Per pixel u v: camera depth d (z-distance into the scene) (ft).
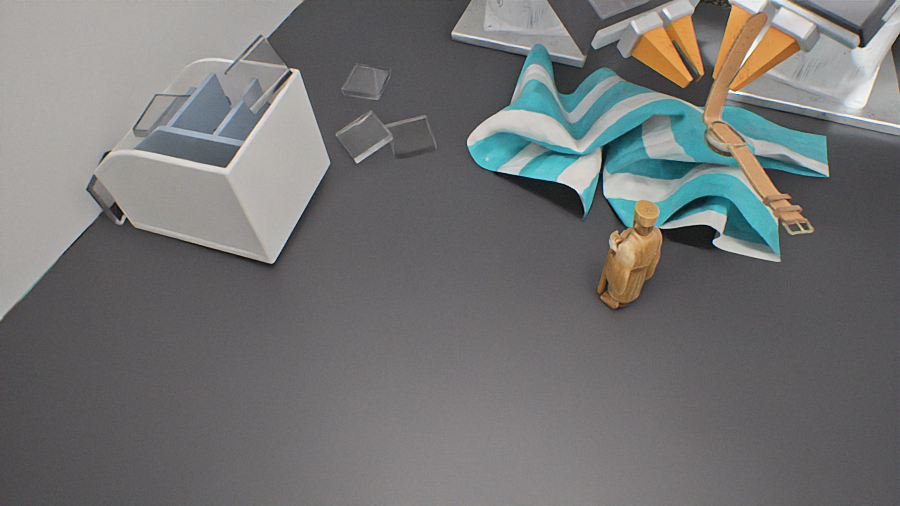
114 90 1.719
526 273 1.563
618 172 1.695
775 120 1.896
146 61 1.804
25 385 1.427
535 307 1.495
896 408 1.286
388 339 1.457
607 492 1.206
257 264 1.628
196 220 1.574
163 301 1.564
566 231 1.647
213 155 1.499
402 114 2.009
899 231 1.590
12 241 1.531
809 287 1.492
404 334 1.464
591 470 1.235
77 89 1.603
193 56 1.989
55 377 1.437
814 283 1.499
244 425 1.335
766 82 1.962
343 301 1.536
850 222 1.617
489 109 2.003
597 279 1.540
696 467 1.228
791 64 1.906
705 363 1.375
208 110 1.664
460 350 1.428
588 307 1.487
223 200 1.435
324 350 1.447
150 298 1.573
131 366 1.445
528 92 1.749
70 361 1.463
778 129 1.841
